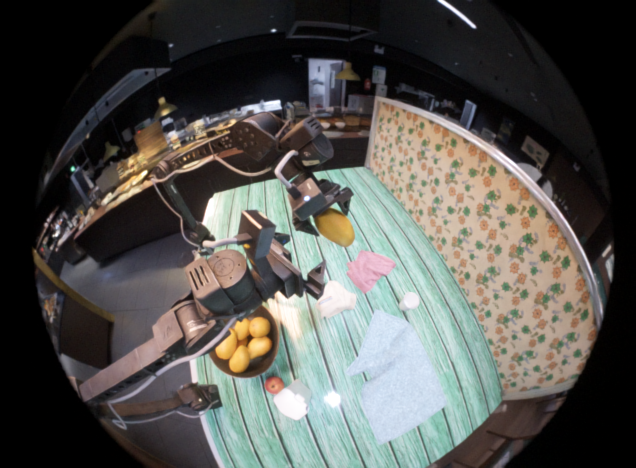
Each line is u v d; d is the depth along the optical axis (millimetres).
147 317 1076
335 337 563
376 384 416
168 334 136
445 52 1575
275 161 259
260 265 205
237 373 392
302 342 549
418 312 609
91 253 1074
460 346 486
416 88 3529
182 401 215
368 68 2966
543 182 594
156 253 1609
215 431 264
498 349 391
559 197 1763
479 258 545
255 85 2765
